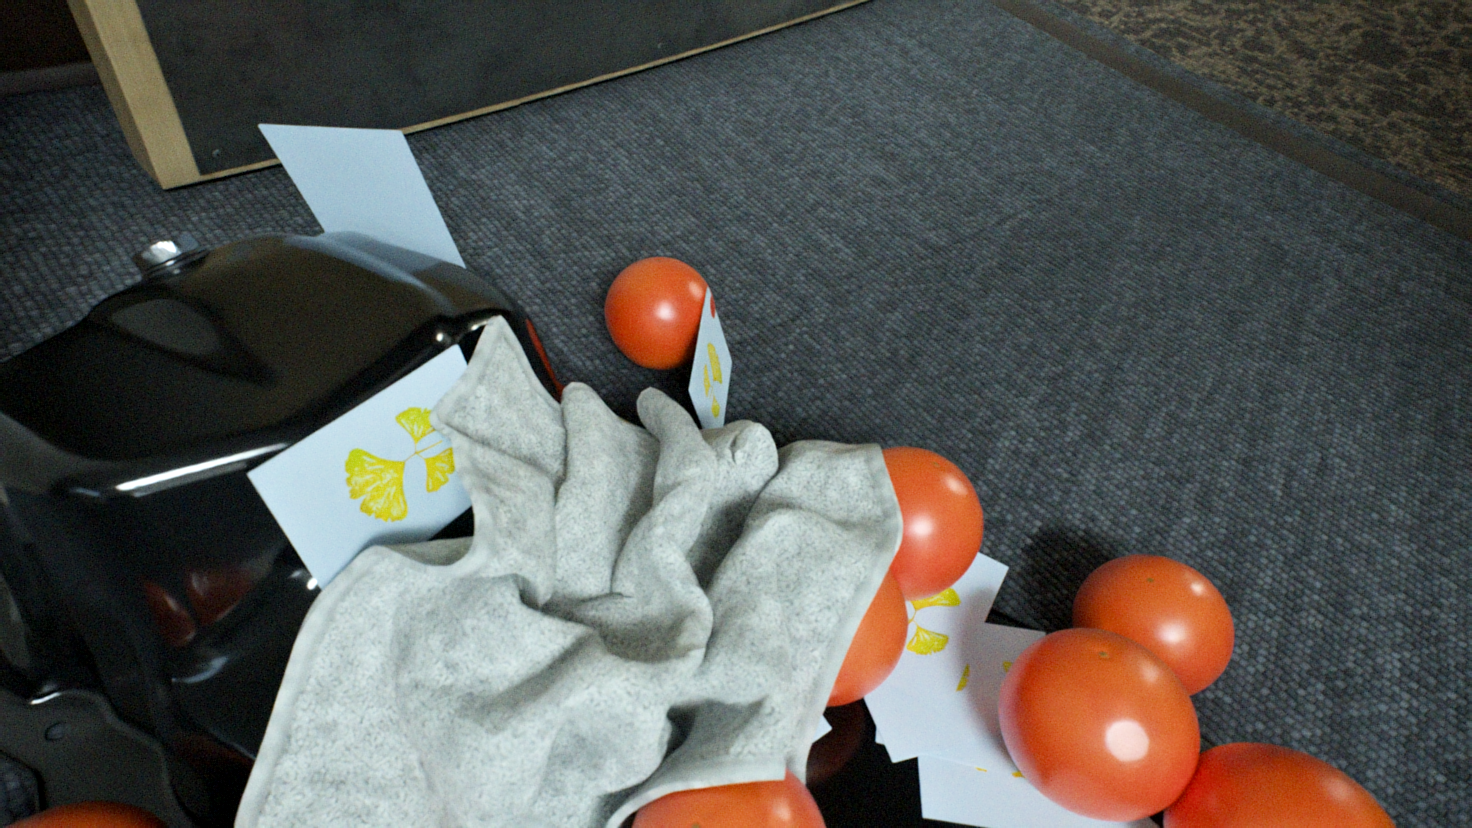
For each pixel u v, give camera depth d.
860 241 0.835
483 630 0.385
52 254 0.692
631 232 0.801
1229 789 0.399
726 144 0.912
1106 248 0.872
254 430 0.390
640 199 0.835
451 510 0.449
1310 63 1.161
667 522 0.426
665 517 0.424
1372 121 1.079
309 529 0.397
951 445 0.682
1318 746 0.562
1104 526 0.649
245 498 0.393
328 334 0.428
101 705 0.488
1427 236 0.937
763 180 0.880
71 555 0.391
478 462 0.407
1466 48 1.218
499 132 0.873
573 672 0.355
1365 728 0.574
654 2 0.917
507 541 0.380
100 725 0.482
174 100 0.701
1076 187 0.935
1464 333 0.841
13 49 0.792
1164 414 0.732
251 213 0.750
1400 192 0.980
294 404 0.401
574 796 0.405
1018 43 1.127
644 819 0.365
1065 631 0.436
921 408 0.703
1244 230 0.915
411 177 0.501
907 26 1.124
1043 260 0.849
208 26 0.686
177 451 0.379
